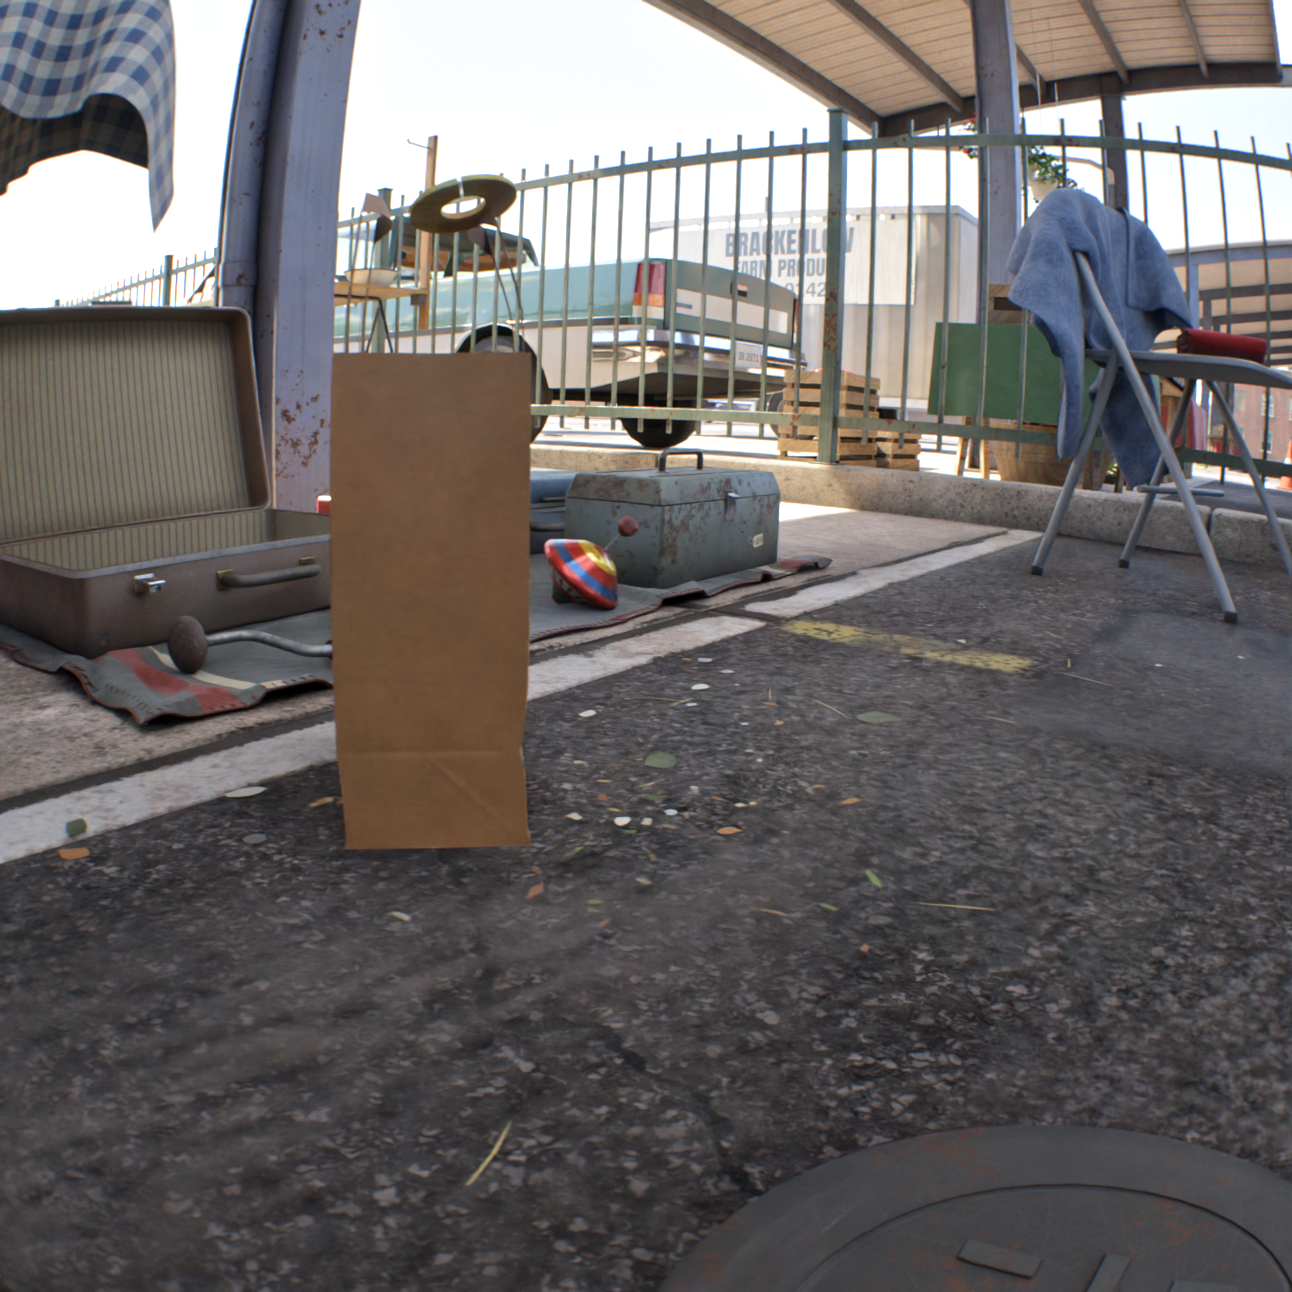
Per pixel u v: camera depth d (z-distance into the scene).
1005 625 1.347
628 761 0.776
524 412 0.554
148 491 1.432
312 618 1.170
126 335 1.387
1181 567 2.096
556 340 5.499
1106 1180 0.307
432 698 0.589
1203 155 2.168
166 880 0.531
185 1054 0.374
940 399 2.834
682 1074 0.396
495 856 0.600
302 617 1.226
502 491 0.565
